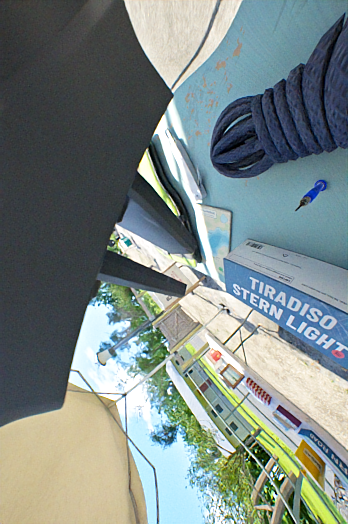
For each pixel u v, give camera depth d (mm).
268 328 1678
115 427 1465
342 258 172
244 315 1998
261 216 251
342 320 138
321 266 192
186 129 263
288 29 93
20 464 664
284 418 767
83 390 1423
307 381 1506
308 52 91
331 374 1106
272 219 237
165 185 414
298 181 172
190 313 4903
